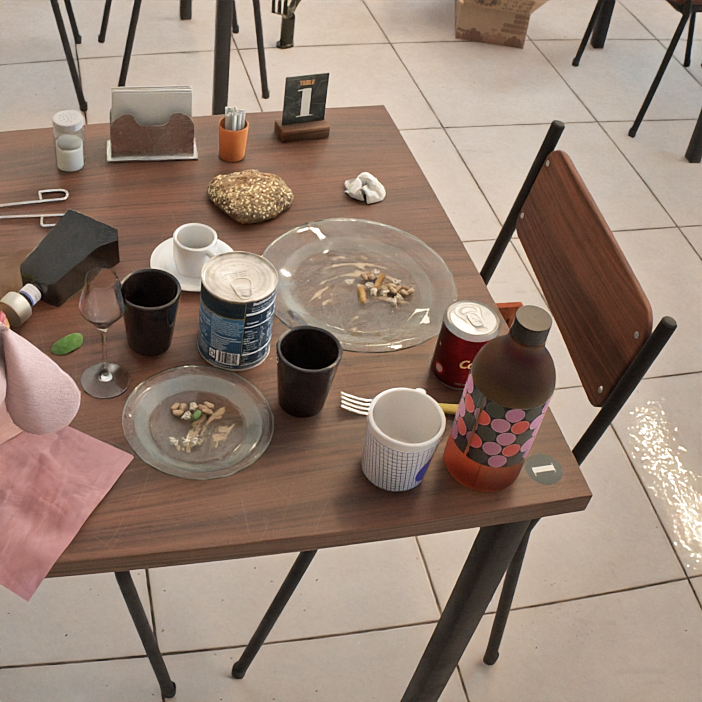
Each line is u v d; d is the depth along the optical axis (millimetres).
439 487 1067
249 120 1603
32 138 1587
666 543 1823
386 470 1044
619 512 1888
